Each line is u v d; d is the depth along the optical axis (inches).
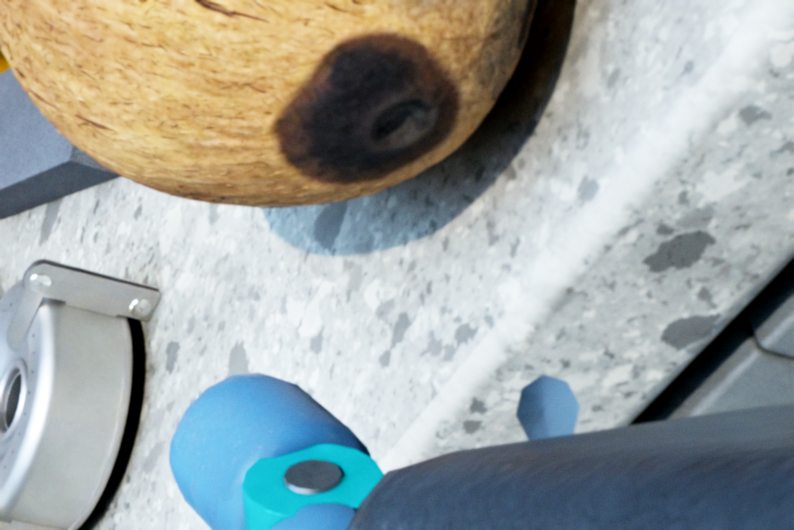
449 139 12.94
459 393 14.07
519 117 13.79
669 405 15.10
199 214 19.53
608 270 13.03
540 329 13.48
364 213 15.89
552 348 13.67
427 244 14.73
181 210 20.06
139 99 12.89
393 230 15.32
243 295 18.00
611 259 12.94
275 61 12.15
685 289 13.29
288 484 6.24
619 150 12.49
